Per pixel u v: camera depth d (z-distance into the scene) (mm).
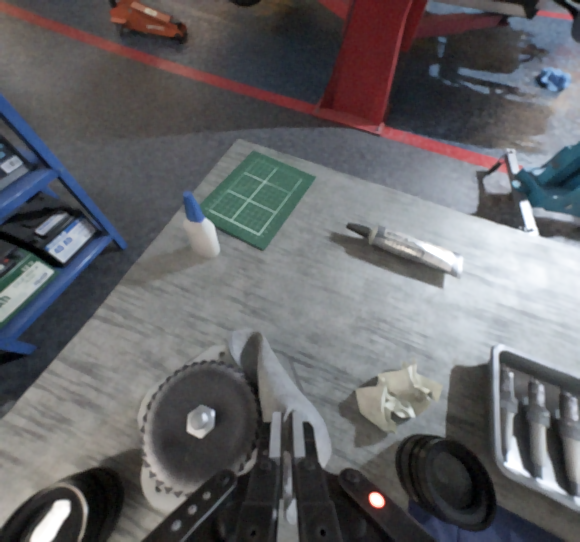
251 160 480
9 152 845
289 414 163
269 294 356
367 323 345
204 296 349
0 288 961
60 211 1086
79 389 287
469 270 397
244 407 215
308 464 121
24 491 247
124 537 236
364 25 1644
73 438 266
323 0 2092
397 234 383
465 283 385
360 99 1978
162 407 211
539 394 297
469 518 213
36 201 1103
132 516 242
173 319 331
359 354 325
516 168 1691
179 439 203
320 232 413
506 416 288
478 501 220
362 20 1630
